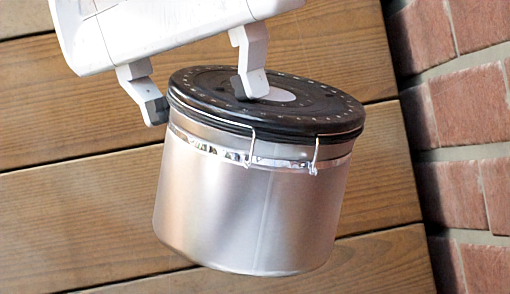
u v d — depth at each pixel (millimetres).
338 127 833
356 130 856
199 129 835
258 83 841
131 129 1208
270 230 841
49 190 1195
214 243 845
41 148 1197
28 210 1193
